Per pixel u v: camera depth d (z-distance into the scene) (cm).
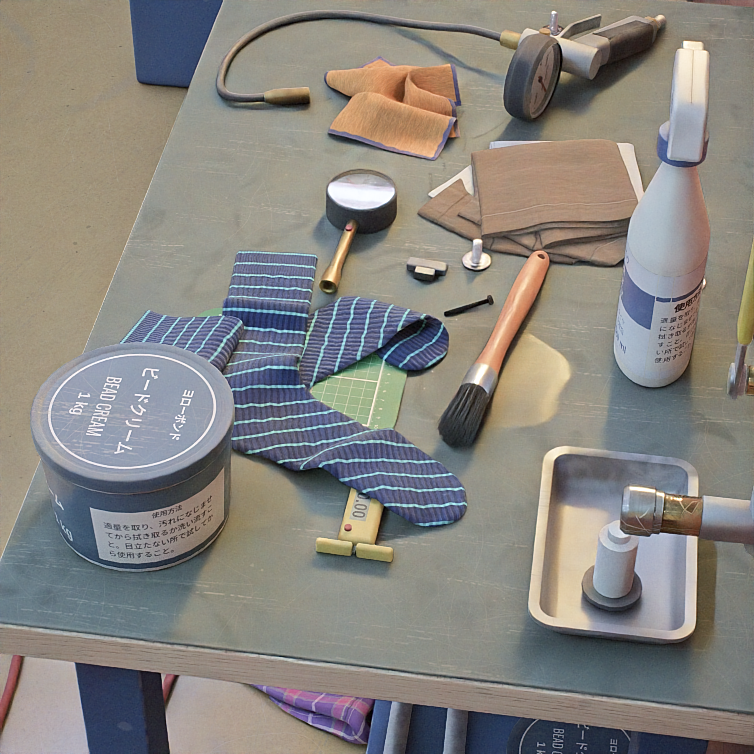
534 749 177.8
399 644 122.1
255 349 142.4
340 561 127.6
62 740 213.3
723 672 120.6
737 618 124.0
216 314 146.9
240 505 131.5
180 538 125.3
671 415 138.9
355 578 126.4
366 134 164.8
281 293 148.6
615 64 175.5
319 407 138.2
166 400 125.2
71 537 126.6
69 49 324.5
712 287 150.4
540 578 123.3
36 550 128.1
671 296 134.6
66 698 217.8
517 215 154.7
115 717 135.3
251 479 133.5
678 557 126.8
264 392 138.4
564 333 145.9
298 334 143.7
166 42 309.0
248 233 155.2
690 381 141.8
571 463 132.6
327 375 141.2
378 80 167.0
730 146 165.5
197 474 122.0
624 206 154.1
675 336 137.6
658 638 119.5
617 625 120.3
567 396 140.4
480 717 192.8
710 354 144.2
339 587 125.8
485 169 159.9
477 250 151.0
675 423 138.3
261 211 157.6
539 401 140.0
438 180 161.2
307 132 166.5
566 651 121.8
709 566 127.5
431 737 190.8
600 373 142.4
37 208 289.7
